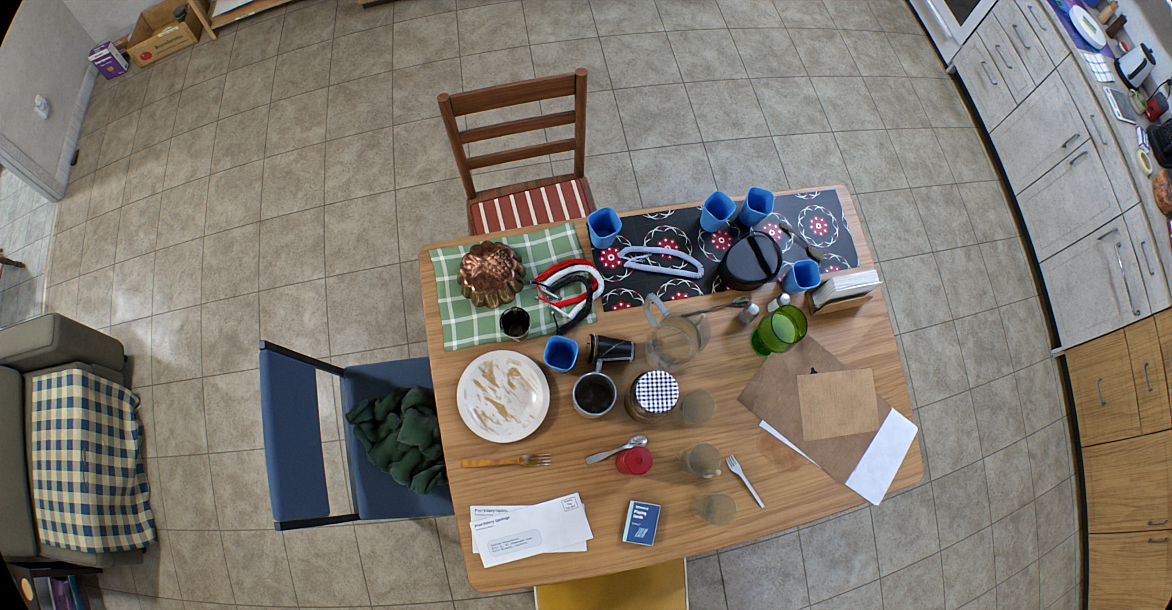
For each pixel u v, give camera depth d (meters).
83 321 1.945
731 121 2.350
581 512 1.200
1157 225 1.351
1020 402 2.072
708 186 2.255
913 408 2.047
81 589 1.442
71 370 1.466
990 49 2.135
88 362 1.596
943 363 2.105
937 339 2.132
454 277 1.330
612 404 1.153
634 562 1.176
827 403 1.289
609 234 1.373
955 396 2.068
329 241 2.116
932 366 2.099
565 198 1.676
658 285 1.349
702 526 1.204
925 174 2.351
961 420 2.040
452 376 1.269
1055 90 1.786
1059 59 1.697
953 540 1.898
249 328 2.002
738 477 1.238
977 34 2.191
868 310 1.362
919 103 2.472
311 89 2.313
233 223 2.118
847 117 2.403
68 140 2.122
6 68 1.421
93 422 1.515
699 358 1.309
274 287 2.053
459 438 1.232
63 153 2.084
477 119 2.291
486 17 2.453
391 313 2.052
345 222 2.141
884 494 1.233
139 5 2.229
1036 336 2.164
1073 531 1.899
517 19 2.455
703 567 1.859
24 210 2.079
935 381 2.082
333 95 2.306
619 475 1.229
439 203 2.180
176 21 2.450
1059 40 1.655
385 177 2.201
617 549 1.183
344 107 2.289
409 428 1.398
